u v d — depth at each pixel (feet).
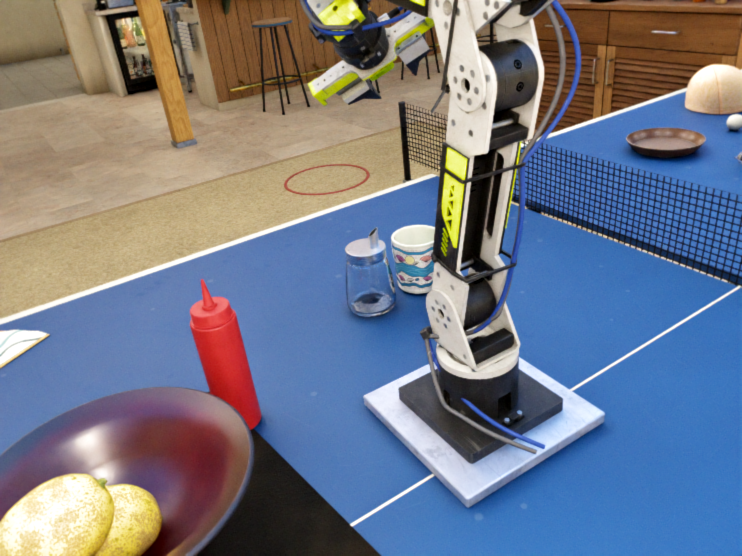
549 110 1.905
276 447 2.424
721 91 5.510
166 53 14.842
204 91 19.651
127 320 3.412
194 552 1.549
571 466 2.191
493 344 2.219
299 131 16.077
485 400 2.248
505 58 1.657
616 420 2.367
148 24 14.401
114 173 14.450
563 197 4.299
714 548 1.859
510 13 1.729
